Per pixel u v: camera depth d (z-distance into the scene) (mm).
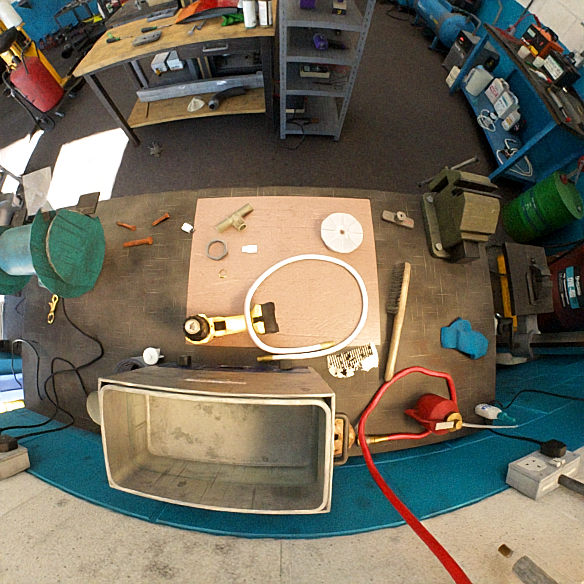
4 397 1004
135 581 145
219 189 620
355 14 825
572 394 560
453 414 411
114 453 274
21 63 1073
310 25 818
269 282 574
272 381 363
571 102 796
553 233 1429
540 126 1313
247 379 374
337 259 574
